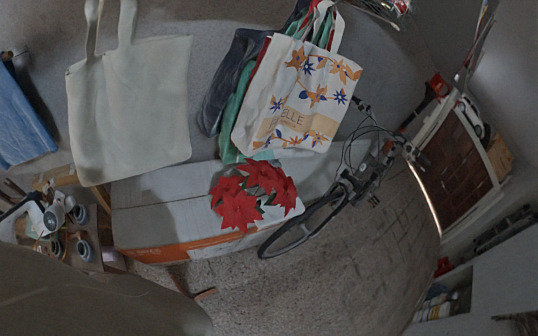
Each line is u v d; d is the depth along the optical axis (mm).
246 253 1252
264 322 912
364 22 503
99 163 257
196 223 689
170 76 242
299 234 1468
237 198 573
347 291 1191
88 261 323
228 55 381
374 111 1209
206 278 1041
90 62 110
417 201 2383
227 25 428
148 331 83
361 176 912
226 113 483
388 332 780
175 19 330
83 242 340
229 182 634
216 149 918
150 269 919
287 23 337
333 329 906
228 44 494
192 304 341
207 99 499
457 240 1284
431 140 2417
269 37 307
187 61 235
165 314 205
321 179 1554
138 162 314
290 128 507
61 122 280
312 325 935
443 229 2016
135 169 321
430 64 855
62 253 233
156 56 192
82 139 173
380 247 1575
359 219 1743
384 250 1560
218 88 447
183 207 711
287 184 586
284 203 564
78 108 132
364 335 817
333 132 513
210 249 856
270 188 572
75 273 68
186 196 745
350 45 627
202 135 800
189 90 586
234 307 950
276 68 341
